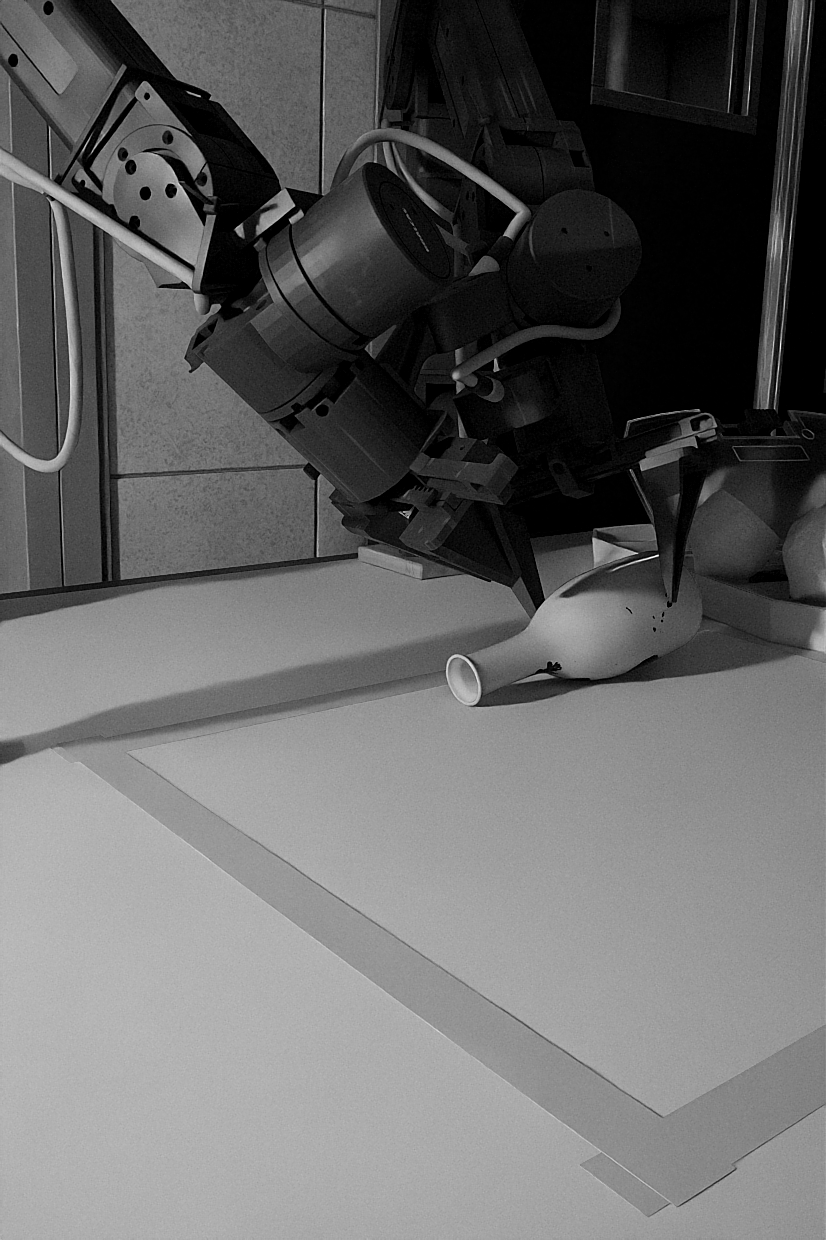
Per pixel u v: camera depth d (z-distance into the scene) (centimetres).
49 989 35.7
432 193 89.0
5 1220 26.5
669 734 59.9
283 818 48.5
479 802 50.8
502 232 68.7
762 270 163.7
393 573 95.2
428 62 87.2
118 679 65.9
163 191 51.8
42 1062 32.2
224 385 105.3
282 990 36.2
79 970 36.8
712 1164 29.0
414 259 49.7
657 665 72.0
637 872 44.7
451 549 60.5
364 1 105.3
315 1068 32.4
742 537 80.2
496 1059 33.0
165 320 100.7
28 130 90.2
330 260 50.0
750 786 53.5
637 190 146.9
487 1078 32.2
